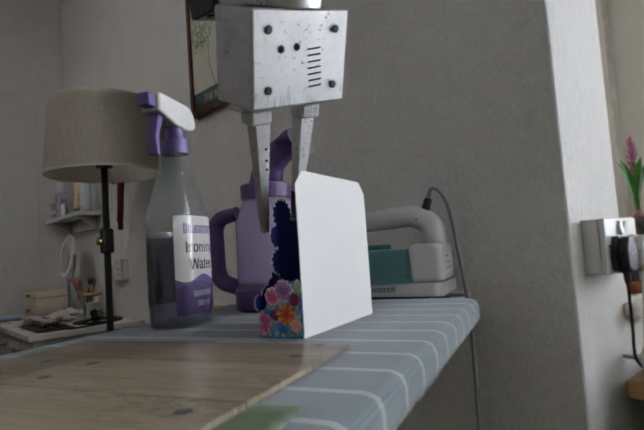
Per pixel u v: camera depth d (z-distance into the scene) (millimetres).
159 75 1810
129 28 2018
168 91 1756
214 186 1524
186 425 215
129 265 2029
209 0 430
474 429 869
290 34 374
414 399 310
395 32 995
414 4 960
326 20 391
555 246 765
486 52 849
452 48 898
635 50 1243
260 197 438
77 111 1488
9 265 2465
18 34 2589
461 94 885
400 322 483
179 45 1692
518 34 806
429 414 940
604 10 1269
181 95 1683
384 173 1019
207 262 588
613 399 800
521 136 804
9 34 2561
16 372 352
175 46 1714
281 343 393
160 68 1804
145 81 1903
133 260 1998
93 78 2347
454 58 895
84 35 2442
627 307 862
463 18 881
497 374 837
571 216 760
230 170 1456
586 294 769
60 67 2710
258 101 375
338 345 369
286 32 371
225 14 371
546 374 776
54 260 2600
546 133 774
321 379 291
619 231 790
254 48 357
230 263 1458
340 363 328
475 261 866
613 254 755
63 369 351
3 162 2490
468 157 875
